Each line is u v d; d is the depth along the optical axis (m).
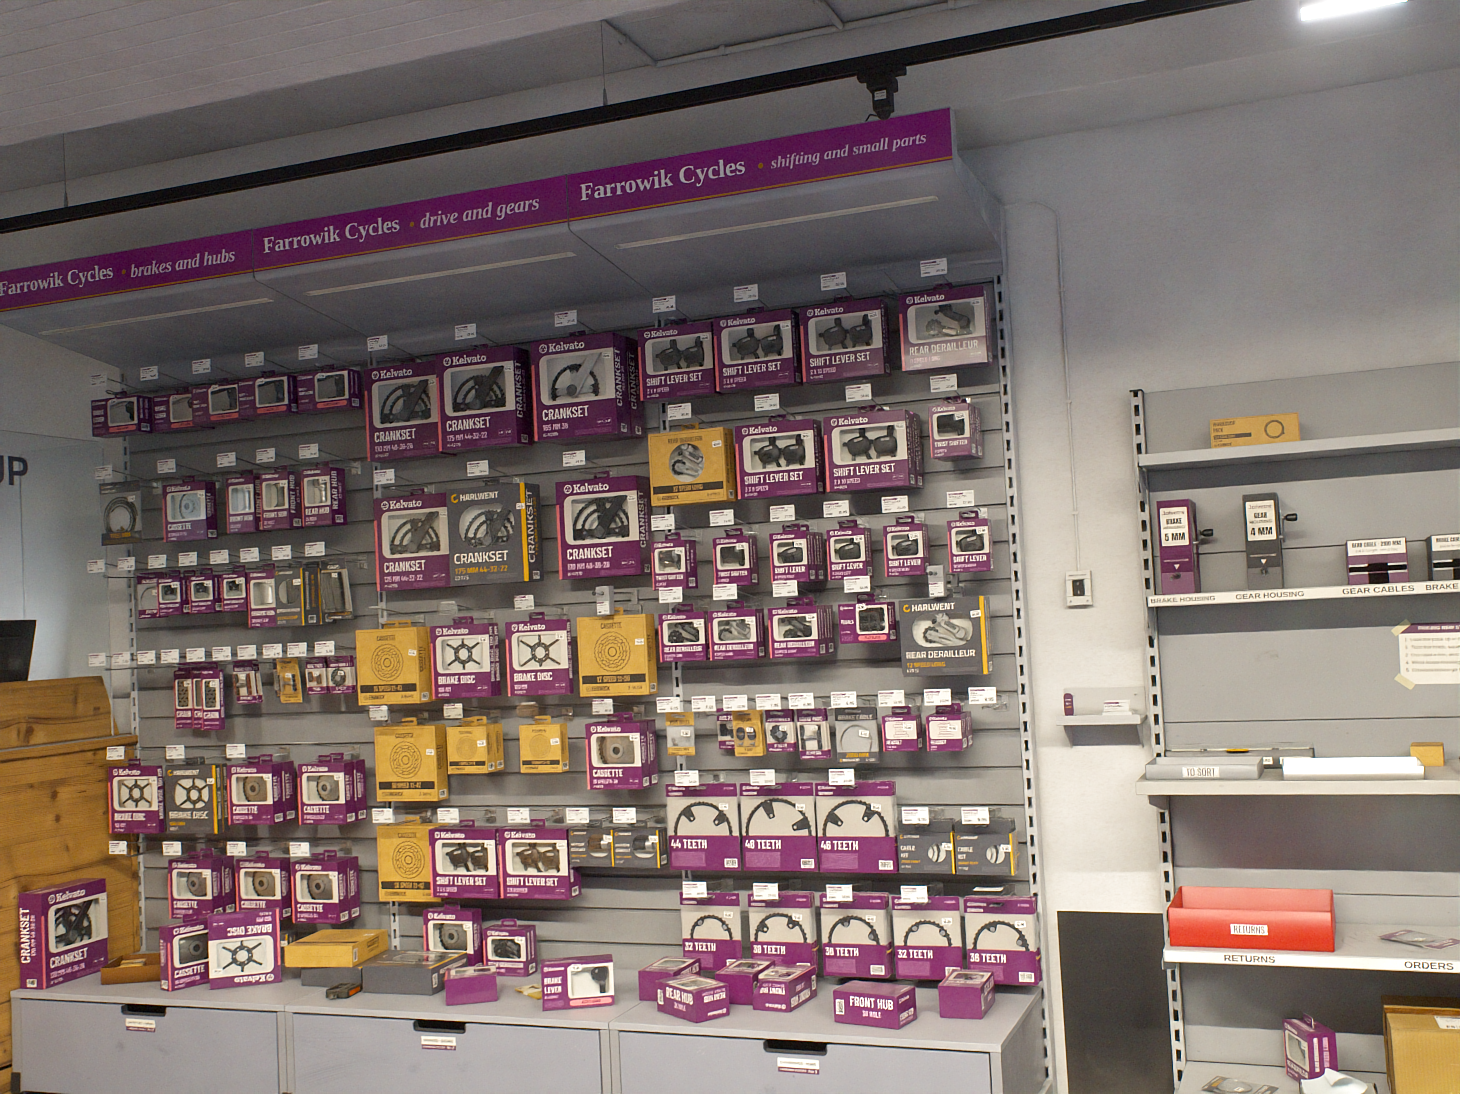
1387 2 3.042
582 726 4.460
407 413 4.569
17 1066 4.529
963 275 4.064
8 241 4.954
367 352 4.764
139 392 5.114
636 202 3.820
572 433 4.254
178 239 4.697
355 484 4.773
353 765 4.602
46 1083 4.482
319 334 4.732
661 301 4.133
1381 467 3.710
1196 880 3.849
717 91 3.532
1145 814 3.930
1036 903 3.858
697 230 3.892
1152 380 3.946
